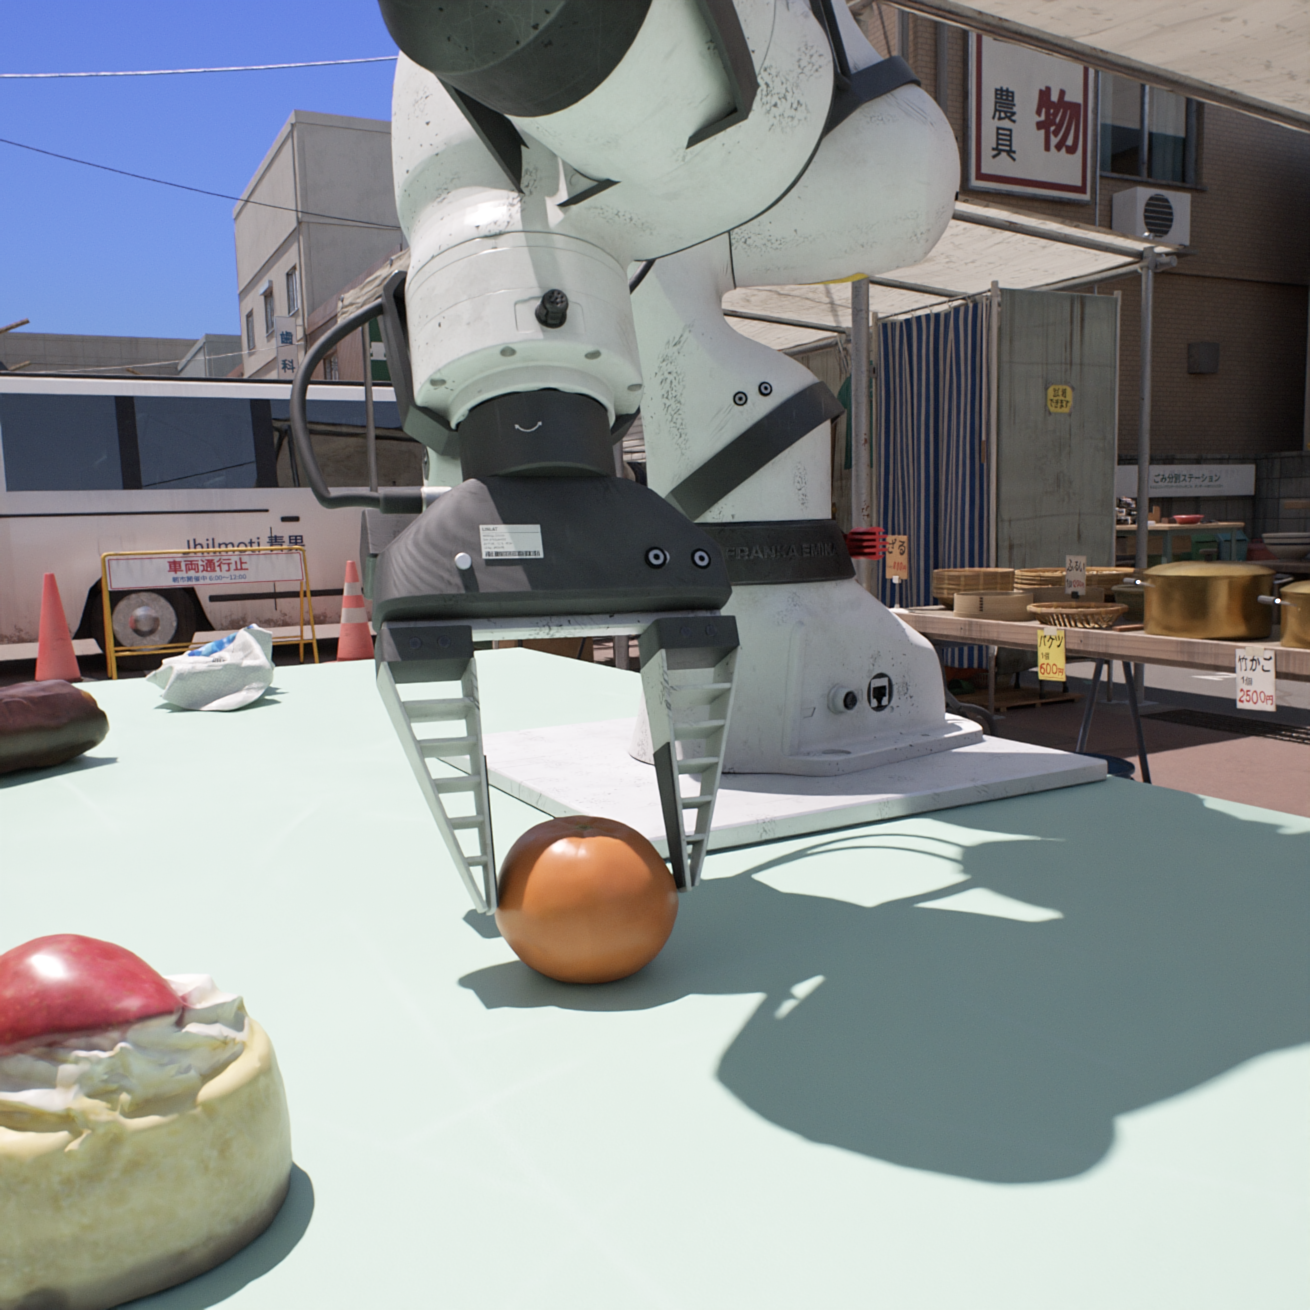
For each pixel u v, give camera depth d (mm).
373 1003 398
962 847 563
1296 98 3694
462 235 437
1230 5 3018
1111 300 5512
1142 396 5538
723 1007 388
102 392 7964
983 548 5453
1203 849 550
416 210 462
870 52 662
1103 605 2694
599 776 682
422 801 685
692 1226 269
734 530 675
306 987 414
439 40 359
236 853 586
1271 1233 261
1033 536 5438
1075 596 2801
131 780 763
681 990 402
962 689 5942
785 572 681
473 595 412
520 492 428
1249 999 383
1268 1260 251
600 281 445
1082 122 11673
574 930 390
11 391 7723
